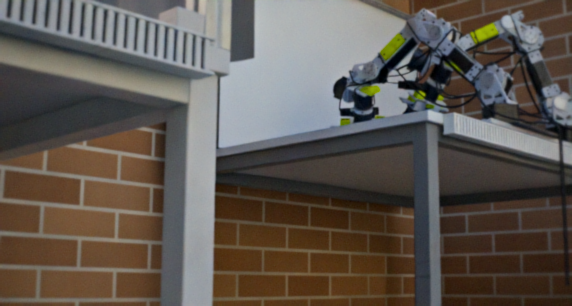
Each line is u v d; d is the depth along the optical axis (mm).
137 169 2198
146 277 2177
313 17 2717
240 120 2400
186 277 807
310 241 2731
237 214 2477
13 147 1143
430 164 1540
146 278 2176
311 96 2657
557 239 2796
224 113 2355
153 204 2227
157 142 2265
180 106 849
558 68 2884
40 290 1921
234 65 2410
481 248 3012
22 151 1161
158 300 2199
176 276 814
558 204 2812
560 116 2221
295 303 2634
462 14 3221
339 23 2820
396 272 3109
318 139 1759
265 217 2573
